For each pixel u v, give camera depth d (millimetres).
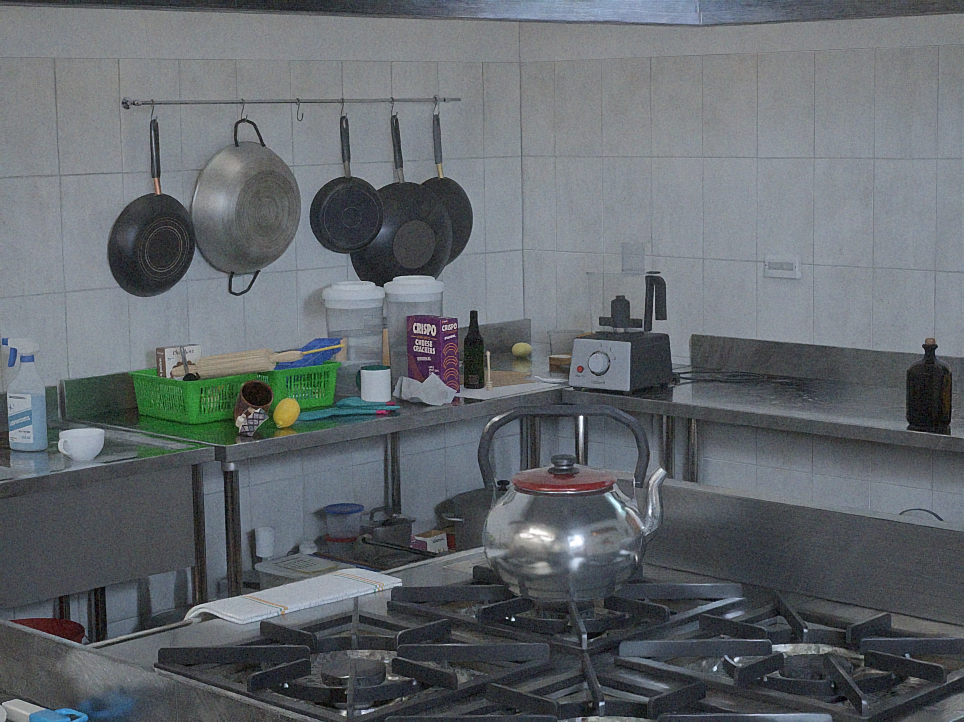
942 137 5150
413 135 5882
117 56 5083
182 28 5228
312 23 5560
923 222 5219
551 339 6233
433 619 2951
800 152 5476
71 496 4274
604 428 6116
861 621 2769
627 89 5899
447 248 5856
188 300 5311
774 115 5526
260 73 5431
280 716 2188
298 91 5537
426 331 5290
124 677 2403
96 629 5074
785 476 5633
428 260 5789
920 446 4571
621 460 6076
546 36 6115
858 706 2428
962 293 5157
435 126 5872
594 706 2487
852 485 5471
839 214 5406
